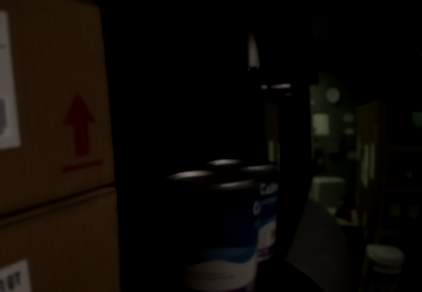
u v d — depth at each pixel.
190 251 0.303
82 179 0.223
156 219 0.624
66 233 0.210
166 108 0.558
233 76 0.459
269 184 0.360
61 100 0.204
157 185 0.602
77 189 0.220
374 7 1.798
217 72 0.477
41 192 0.197
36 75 0.189
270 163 0.395
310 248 0.678
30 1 0.181
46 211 0.196
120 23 0.512
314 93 4.604
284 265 0.608
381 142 1.599
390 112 2.021
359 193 2.912
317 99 4.586
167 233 0.332
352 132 4.211
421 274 2.211
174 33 0.450
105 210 0.237
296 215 0.530
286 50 0.753
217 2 0.572
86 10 0.217
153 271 0.402
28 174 0.189
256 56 0.646
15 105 0.178
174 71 0.790
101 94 0.233
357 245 2.645
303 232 0.753
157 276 0.387
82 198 0.218
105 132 0.238
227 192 0.276
